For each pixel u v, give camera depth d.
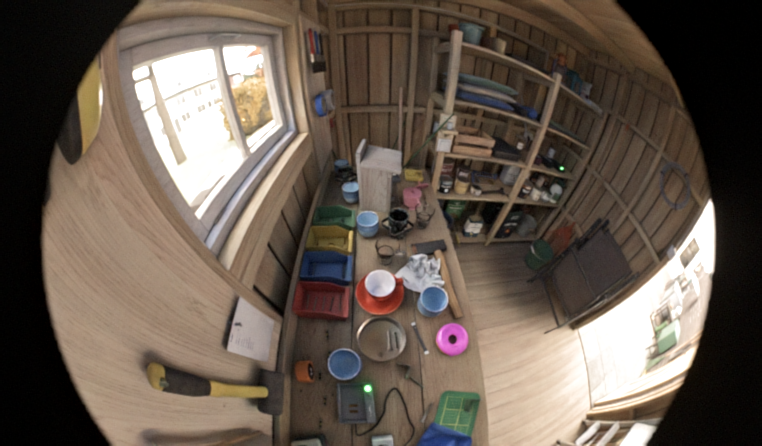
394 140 1.544
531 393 0.919
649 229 0.415
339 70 1.056
